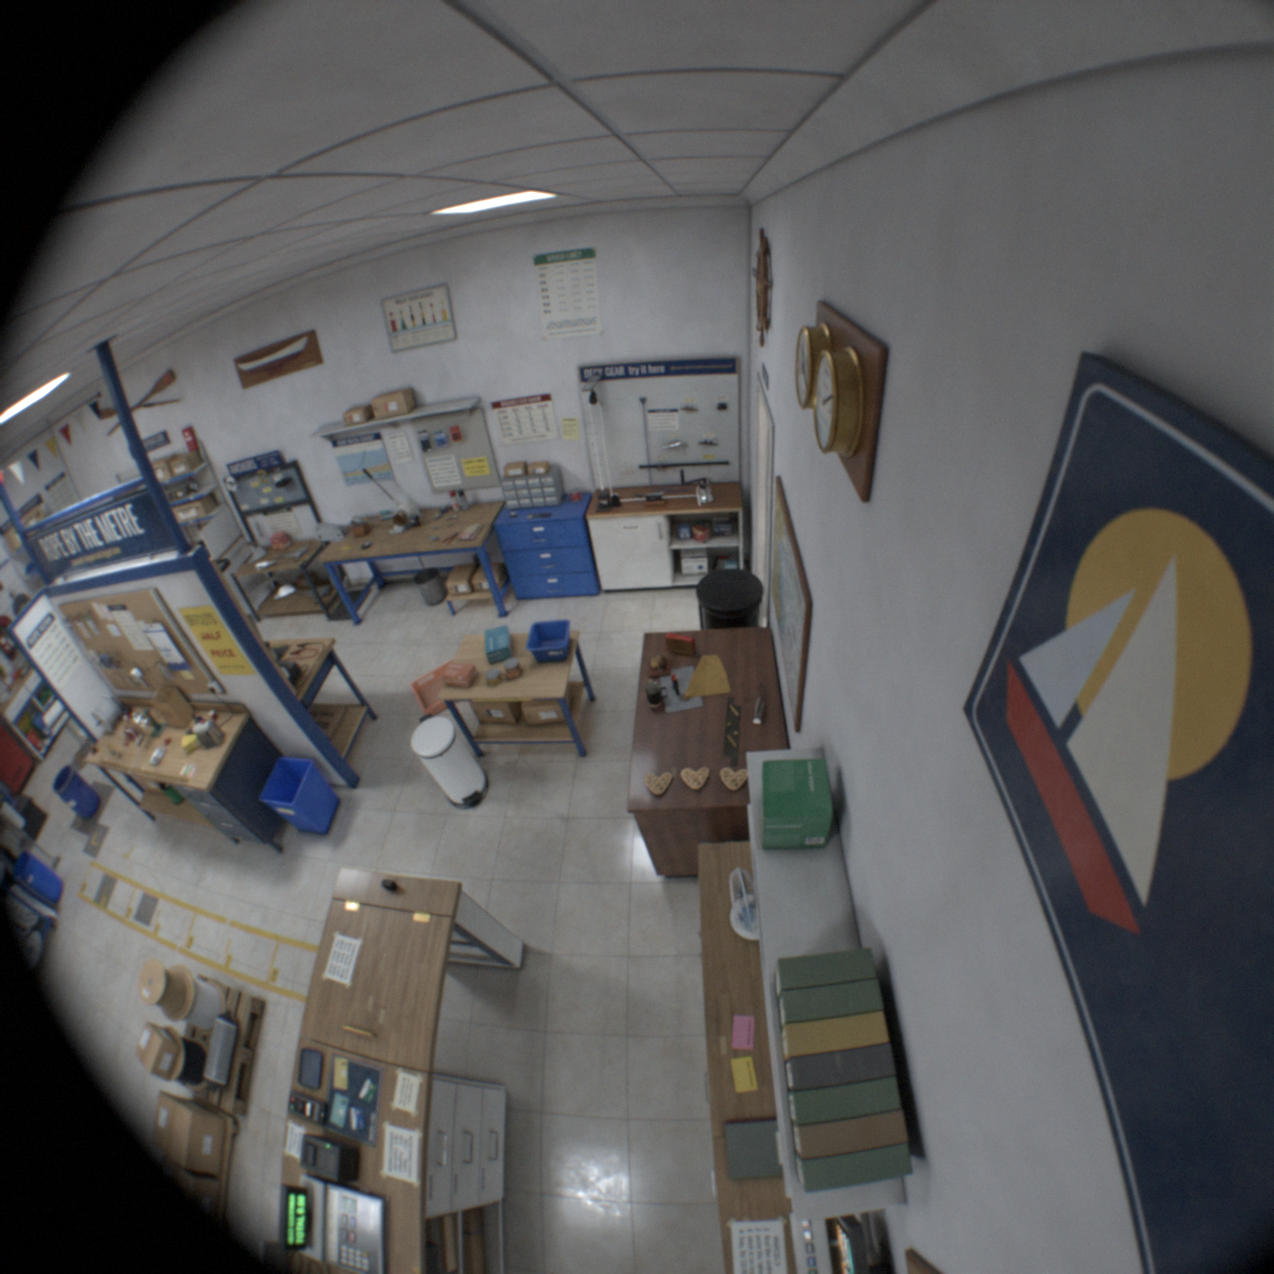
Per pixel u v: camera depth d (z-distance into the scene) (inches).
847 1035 33.11
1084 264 13.21
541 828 122.18
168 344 109.65
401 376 147.02
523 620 182.53
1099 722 14.11
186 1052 46.86
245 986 73.21
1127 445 12.17
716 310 149.88
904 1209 27.90
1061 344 15.40
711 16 13.82
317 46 7.63
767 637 126.36
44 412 76.36
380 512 172.88
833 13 13.34
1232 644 9.13
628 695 157.47
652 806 91.52
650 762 98.80
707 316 150.84
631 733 146.67
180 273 31.09
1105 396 12.74
